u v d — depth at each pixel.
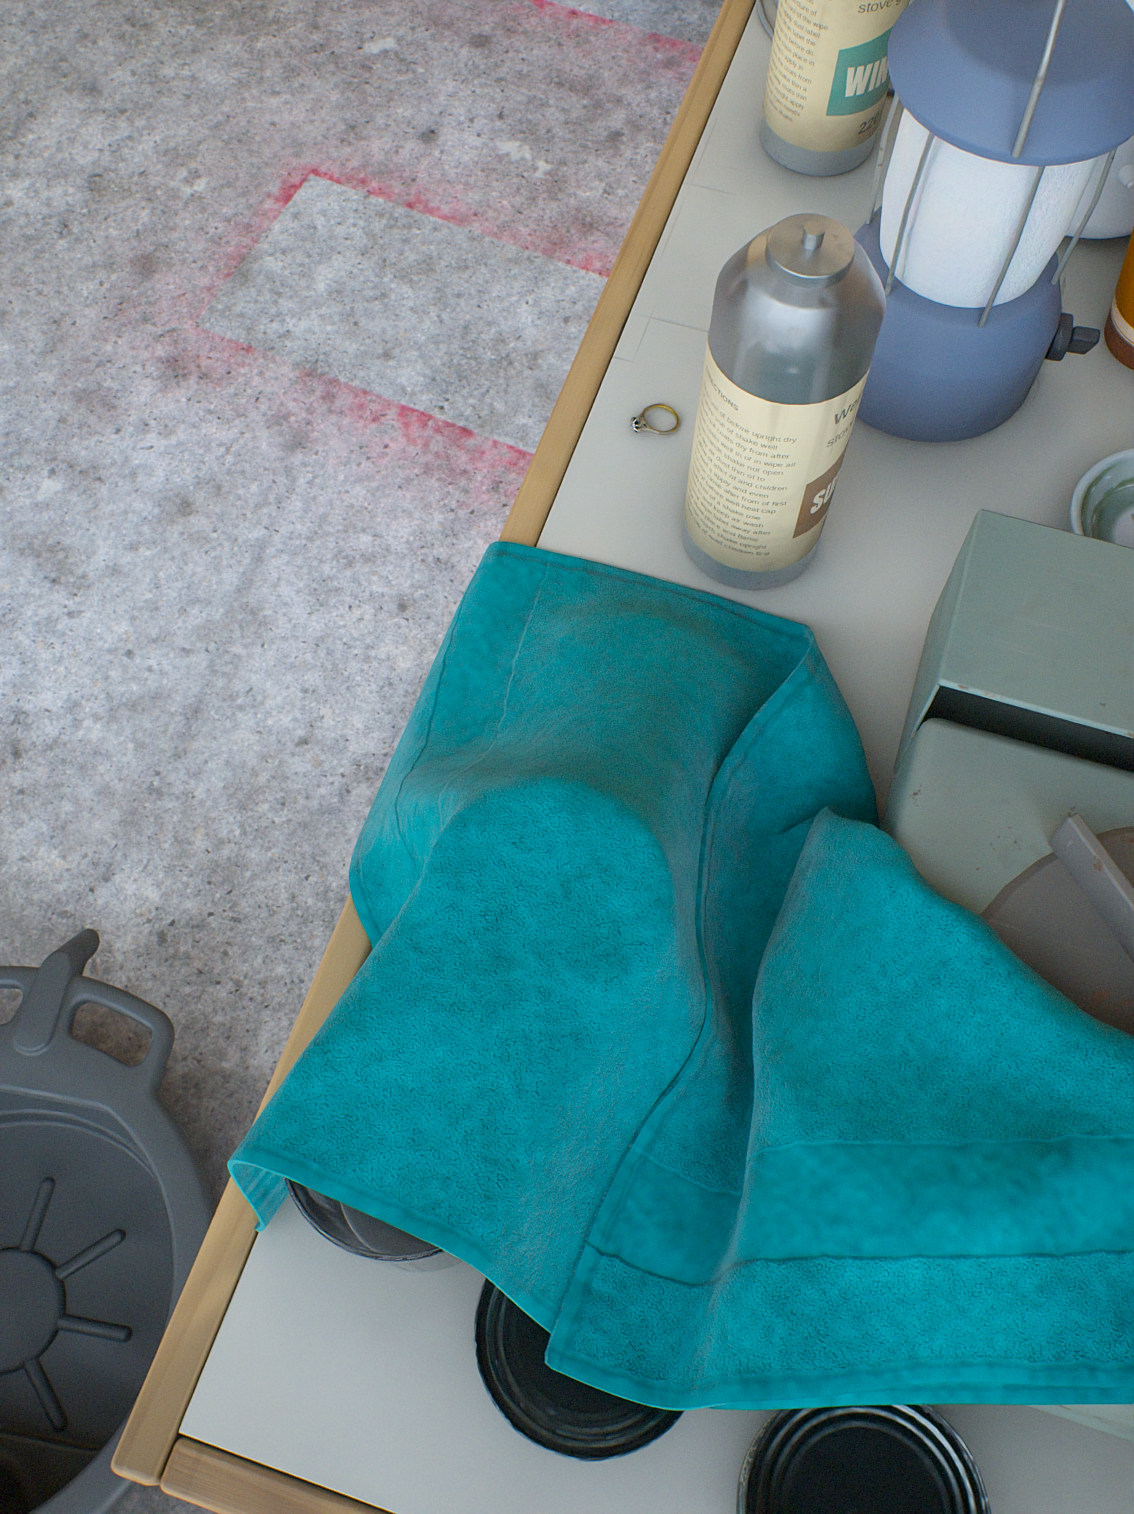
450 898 0.523
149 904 1.521
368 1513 0.517
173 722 1.619
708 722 0.619
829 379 0.560
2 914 1.514
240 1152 0.489
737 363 0.564
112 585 1.702
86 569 1.712
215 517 1.747
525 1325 0.517
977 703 0.649
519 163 2.026
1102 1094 0.481
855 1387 0.469
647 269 0.795
